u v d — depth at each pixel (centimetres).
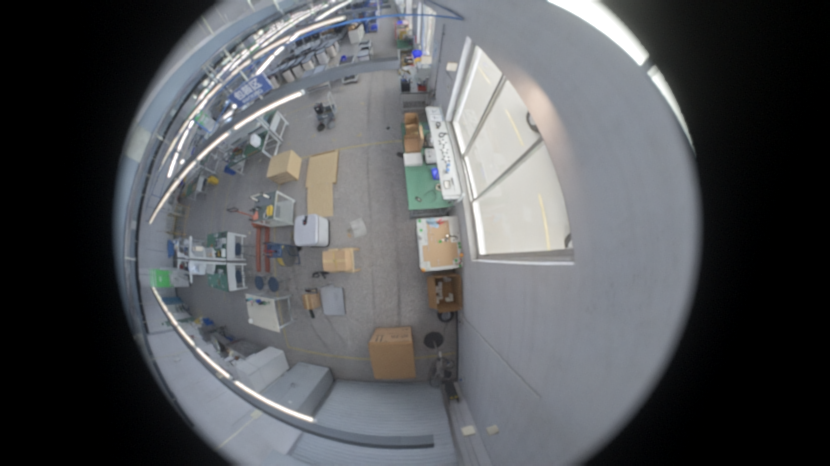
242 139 284.1
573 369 37.5
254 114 111.1
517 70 64.7
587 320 41.4
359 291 313.7
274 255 255.5
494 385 119.1
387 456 77.4
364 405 197.2
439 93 254.7
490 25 57.8
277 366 233.0
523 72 60.7
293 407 123.1
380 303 309.8
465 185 235.9
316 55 397.4
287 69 382.5
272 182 357.0
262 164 369.2
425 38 265.2
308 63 389.7
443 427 135.2
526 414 53.1
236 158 280.6
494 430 51.4
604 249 38.3
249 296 236.3
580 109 35.9
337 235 332.4
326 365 280.8
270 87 90.8
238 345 227.7
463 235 247.8
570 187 57.7
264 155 374.8
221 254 235.7
